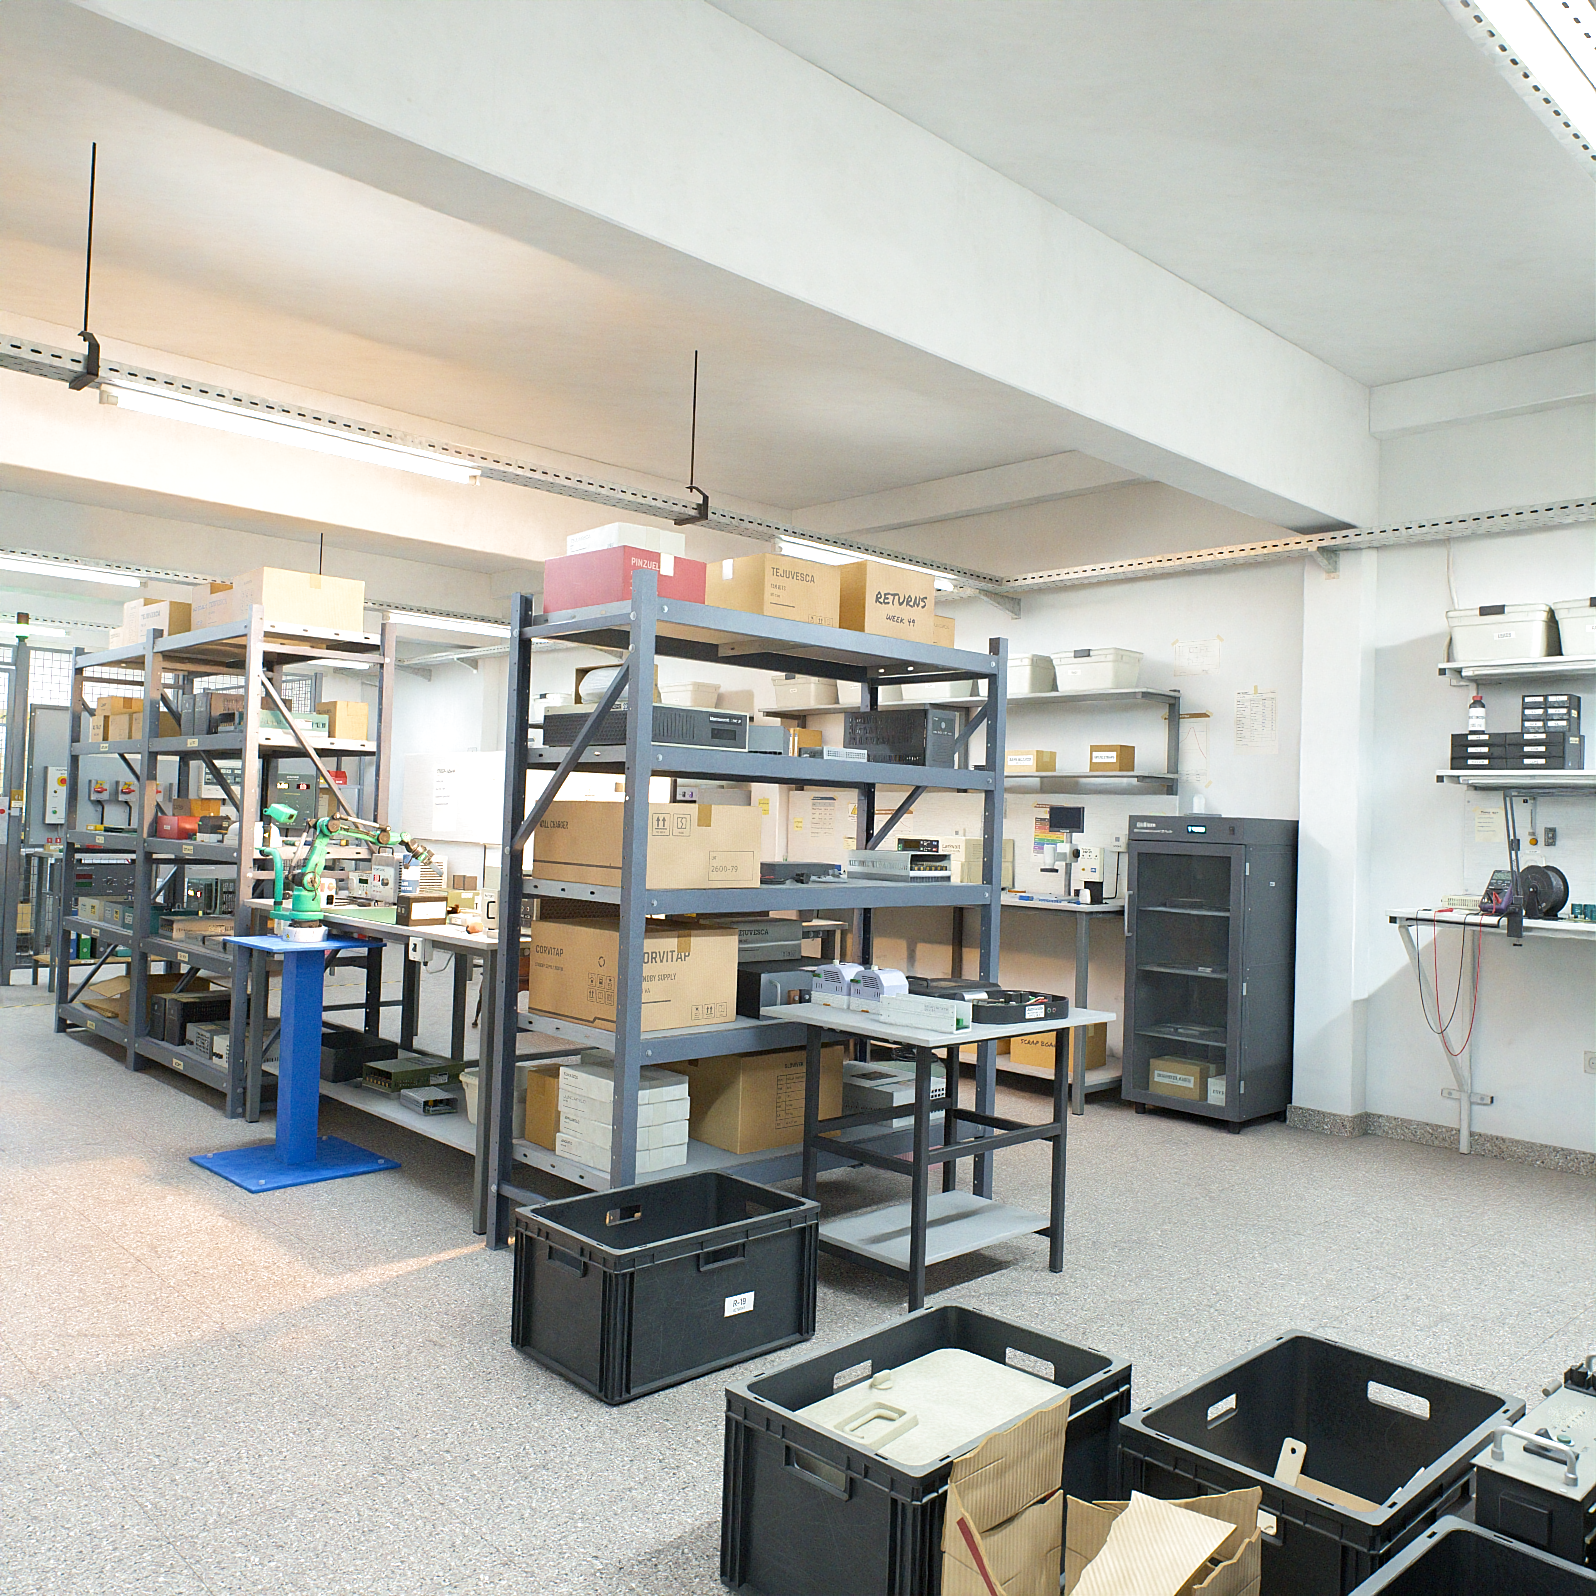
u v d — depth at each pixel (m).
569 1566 2.163
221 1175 4.316
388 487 6.285
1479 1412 2.206
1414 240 4.169
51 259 4.675
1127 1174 4.738
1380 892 5.537
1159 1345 3.175
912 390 5.780
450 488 6.509
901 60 3.278
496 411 6.290
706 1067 3.820
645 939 3.479
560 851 3.645
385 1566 2.146
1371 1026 5.540
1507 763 4.911
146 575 7.167
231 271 4.728
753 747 3.910
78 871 8.307
